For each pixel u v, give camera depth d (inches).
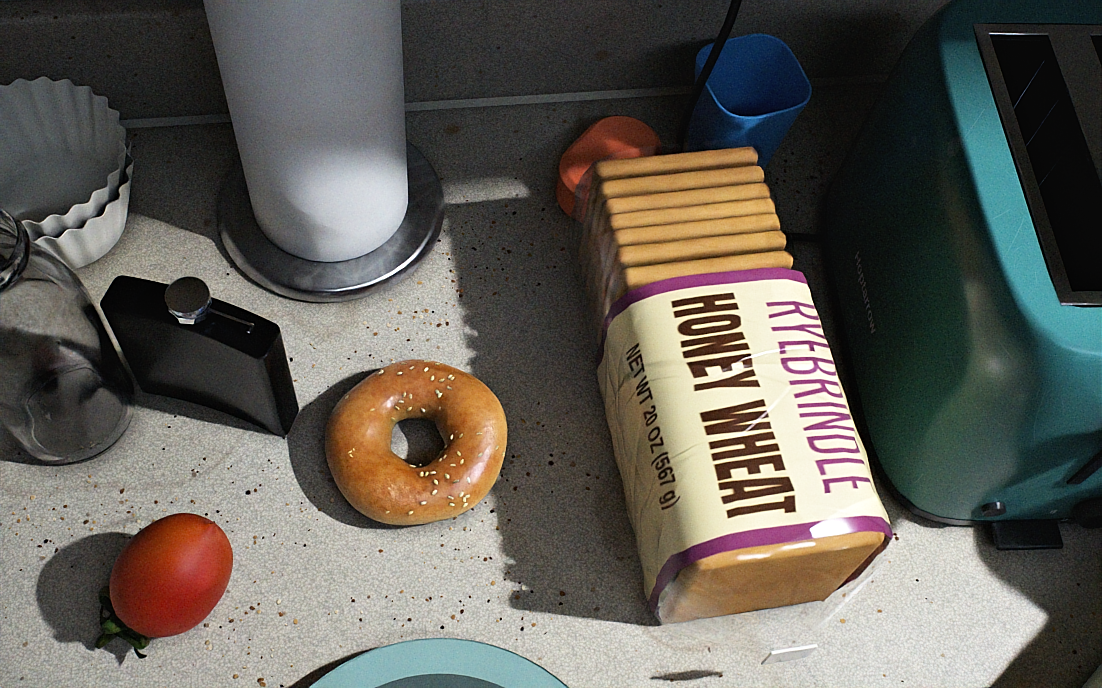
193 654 24.64
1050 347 21.19
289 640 24.92
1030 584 26.66
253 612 25.16
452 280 29.63
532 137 32.07
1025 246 22.02
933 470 25.37
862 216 27.74
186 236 29.75
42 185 29.33
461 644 24.48
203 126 31.50
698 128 29.65
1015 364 21.77
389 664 24.20
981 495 25.41
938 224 23.79
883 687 25.28
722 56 29.35
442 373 26.82
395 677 24.09
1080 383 21.41
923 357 24.54
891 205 26.05
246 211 29.65
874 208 27.01
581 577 26.03
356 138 25.33
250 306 28.87
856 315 28.13
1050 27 24.84
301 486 26.65
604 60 31.77
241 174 30.22
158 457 26.76
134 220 29.88
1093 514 25.63
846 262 28.77
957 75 24.04
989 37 24.58
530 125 32.27
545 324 29.18
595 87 32.68
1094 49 24.61
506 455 27.36
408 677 24.10
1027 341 21.40
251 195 28.26
